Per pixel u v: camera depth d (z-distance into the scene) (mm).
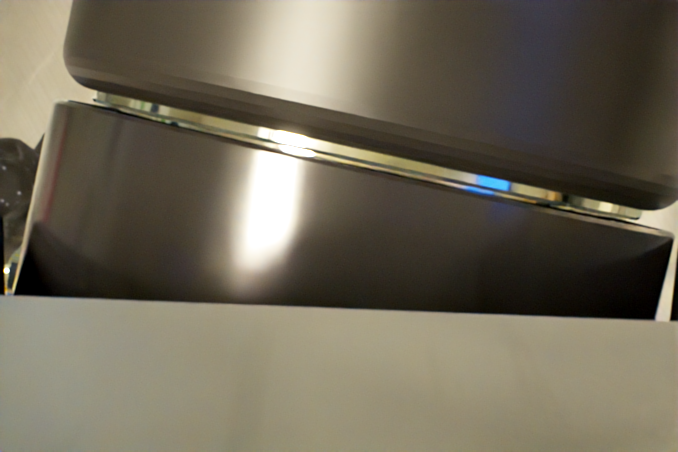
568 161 137
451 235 133
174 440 66
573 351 79
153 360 75
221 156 134
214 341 78
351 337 80
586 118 137
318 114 132
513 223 135
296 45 132
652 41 140
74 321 80
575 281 139
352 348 78
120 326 80
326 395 72
